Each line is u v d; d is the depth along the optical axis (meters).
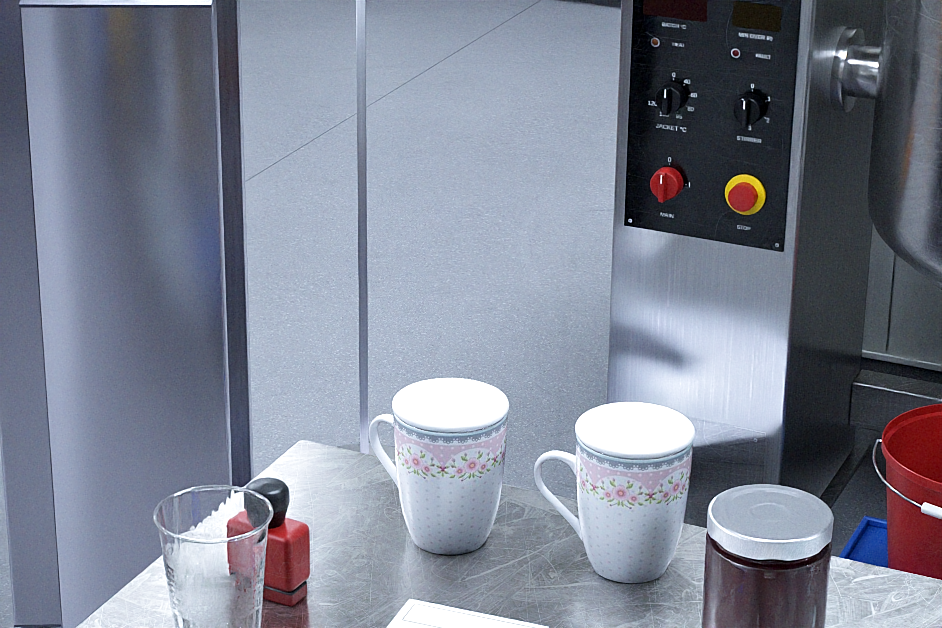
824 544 1.548
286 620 1.609
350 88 5.699
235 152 3.158
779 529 1.546
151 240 2.754
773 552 1.532
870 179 3.275
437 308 4.424
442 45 6.051
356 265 4.622
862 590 1.656
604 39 6.119
